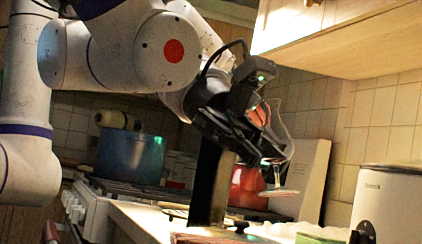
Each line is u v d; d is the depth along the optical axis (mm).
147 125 3835
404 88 1584
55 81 867
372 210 1048
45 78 885
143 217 1338
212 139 810
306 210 1817
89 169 3166
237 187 1853
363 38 1339
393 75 1647
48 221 2233
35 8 1721
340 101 1909
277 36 1591
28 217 3057
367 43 1376
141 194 1699
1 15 3300
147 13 754
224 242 882
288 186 1948
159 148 2230
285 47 1578
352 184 1740
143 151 2184
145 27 750
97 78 853
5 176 1574
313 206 1824
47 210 3077
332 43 1434
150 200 1794
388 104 1642
